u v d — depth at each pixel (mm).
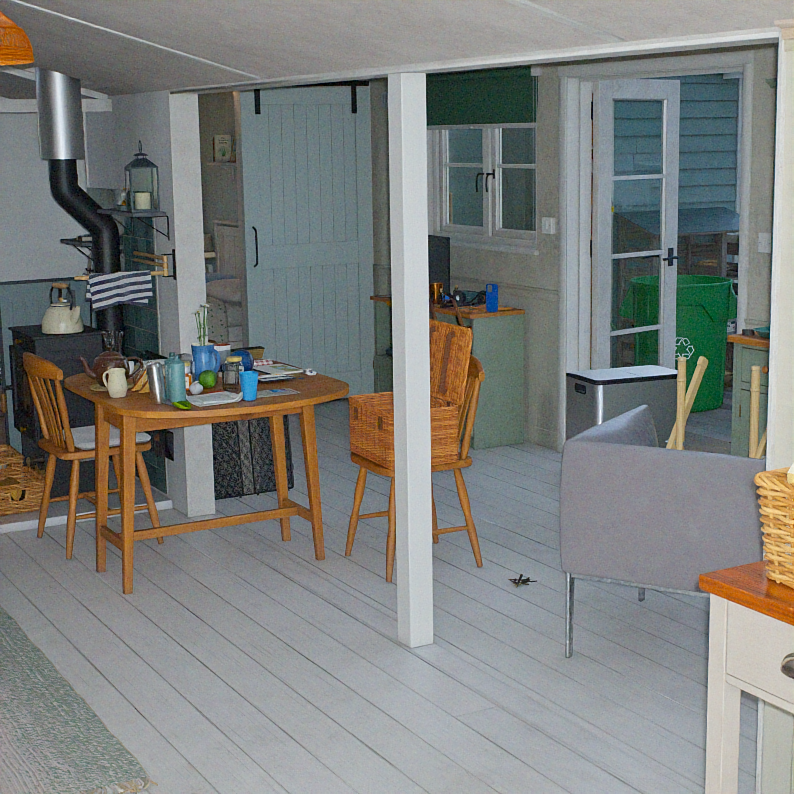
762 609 2525
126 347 6853
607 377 6149
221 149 11015
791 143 2983
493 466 7302
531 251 7619
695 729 4049
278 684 4438
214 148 11007
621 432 4688
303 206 8870
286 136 8742
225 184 11249
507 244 7986
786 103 2983
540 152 7502
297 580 5478
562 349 7479
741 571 2677
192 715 4210
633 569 4424
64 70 6228
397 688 4390
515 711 4199
